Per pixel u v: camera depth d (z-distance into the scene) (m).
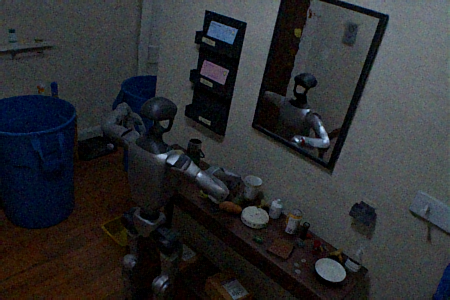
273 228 1.712
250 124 1.834
